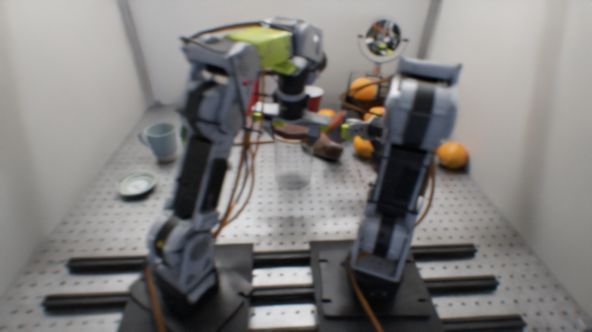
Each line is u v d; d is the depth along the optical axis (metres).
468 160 0.869
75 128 0.731
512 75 0.702
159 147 0.825
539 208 0.635
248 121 1.086
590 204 0.531
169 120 1.072
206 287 0.488
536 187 0.642
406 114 0.338
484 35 0.794
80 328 0.494
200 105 0.383
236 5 0.990
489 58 0.777
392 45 0.920
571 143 0.564
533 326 0.521
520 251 0.651
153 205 0.728
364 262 0.495
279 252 0.604
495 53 0.755
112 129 0.896
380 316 0.496
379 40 0.921
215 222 0.454
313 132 0.627
